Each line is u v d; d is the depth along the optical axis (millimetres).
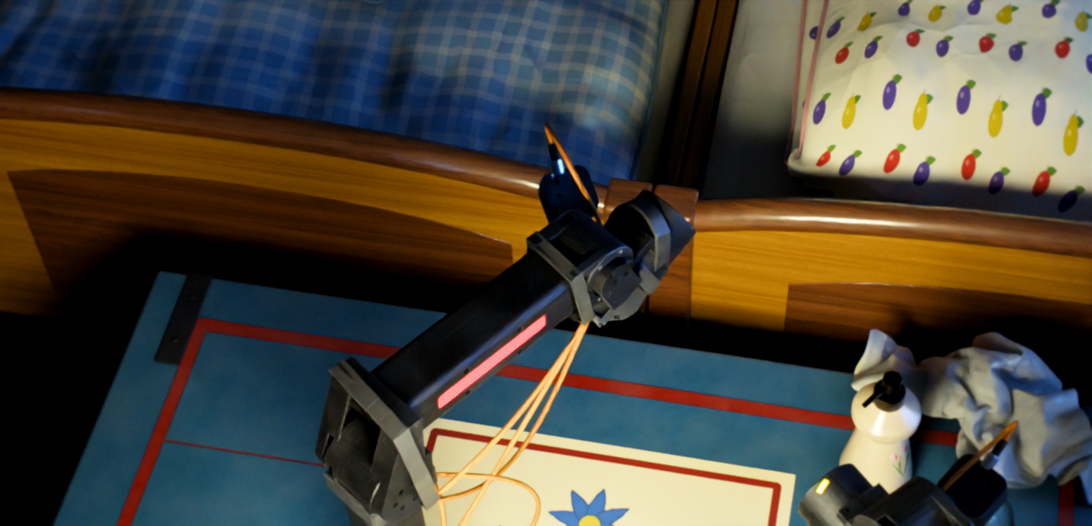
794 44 2483
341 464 1580
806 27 2411
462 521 1728
